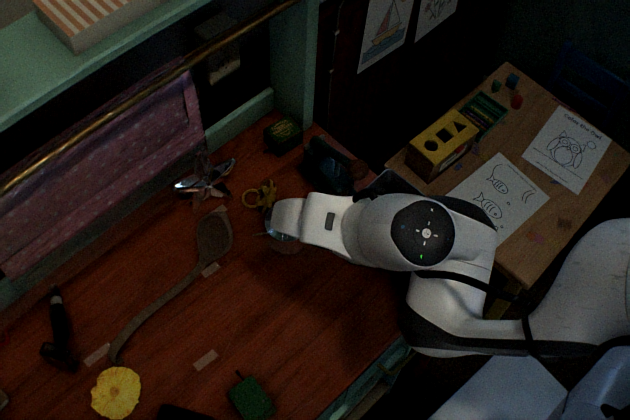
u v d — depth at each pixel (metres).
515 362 1.170
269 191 1.183
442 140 1.807
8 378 1.007
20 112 0.684
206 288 1.121
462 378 1.980
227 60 1.164
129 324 1.018
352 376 1.050
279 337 1.080
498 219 1.682
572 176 1.774
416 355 2.015
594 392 0.765
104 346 1.051
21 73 0.706
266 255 1.162
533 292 2.154
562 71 2.188
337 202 0.787
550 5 2.058
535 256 1.629
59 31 0.717
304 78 1.186
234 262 1.151
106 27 0.731
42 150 0.892
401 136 2.264
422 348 0.731
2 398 0.968
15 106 0.679
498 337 0.649
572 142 1.842
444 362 2.006
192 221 1.192
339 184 1.190
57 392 1.002
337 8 1.394
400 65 1.871
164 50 1.128
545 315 0.601
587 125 1.883
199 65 1.173
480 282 0.650
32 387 1.003
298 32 1.107
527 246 1.644
